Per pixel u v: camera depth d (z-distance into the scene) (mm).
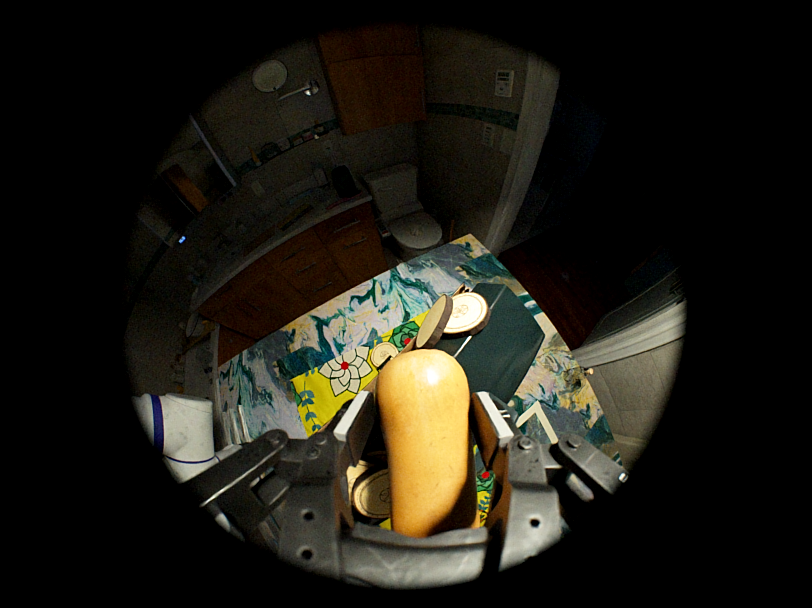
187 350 894
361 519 112
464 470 53
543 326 436
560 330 1152
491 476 273
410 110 700
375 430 157
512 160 527
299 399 425
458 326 198
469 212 1044
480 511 221
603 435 223
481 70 290
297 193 1009
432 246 1177
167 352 716
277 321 1316
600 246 1507
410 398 72
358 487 102
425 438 62
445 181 1081
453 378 79
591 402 291
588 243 1552
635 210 1321
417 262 601
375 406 88
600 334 804
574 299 1250
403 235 1199
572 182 1328
